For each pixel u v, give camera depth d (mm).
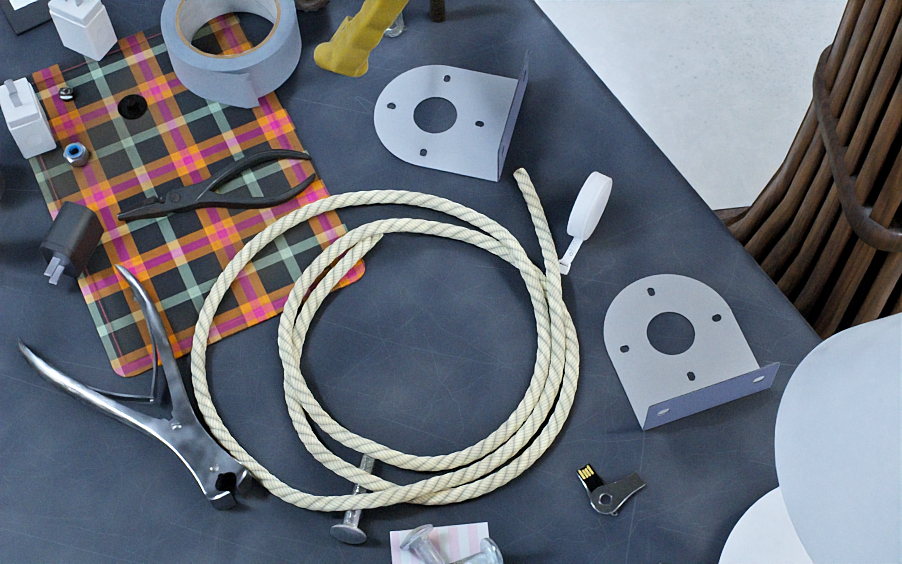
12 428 1057
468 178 1142
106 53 1209
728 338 1068
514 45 1200
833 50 1534
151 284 1106
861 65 1438
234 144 1162
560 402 1041
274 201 1126
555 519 1010
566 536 1004
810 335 1069
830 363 732
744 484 1017
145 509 1024
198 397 1052
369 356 1073
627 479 1017
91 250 1109
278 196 1127
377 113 1172
